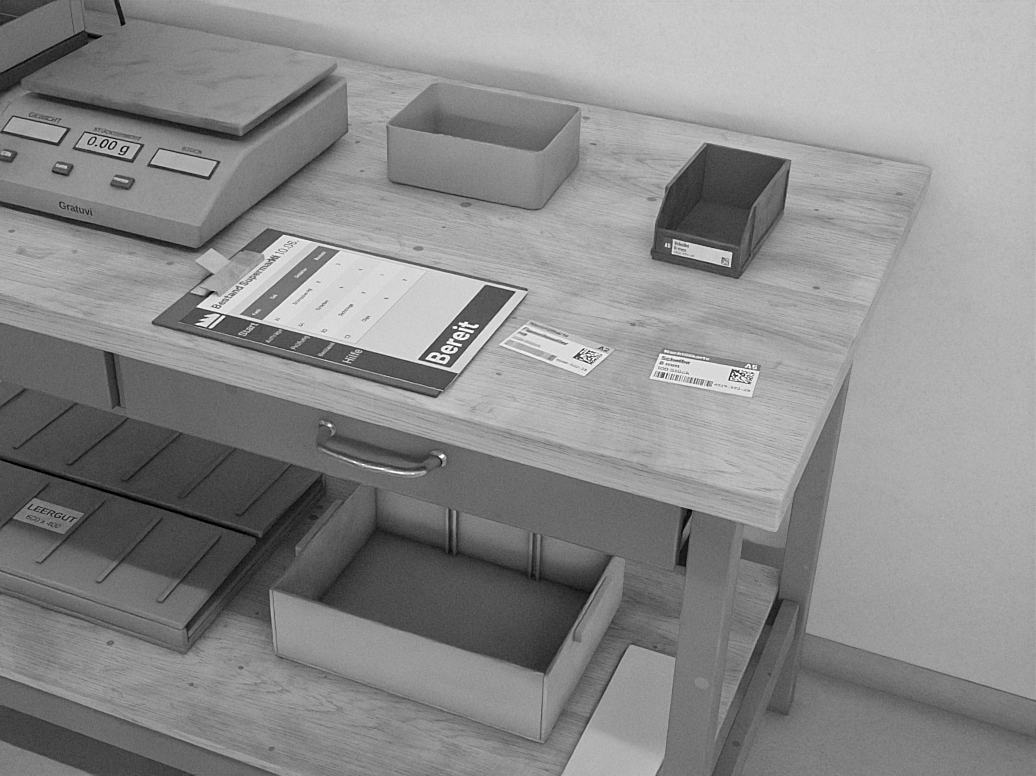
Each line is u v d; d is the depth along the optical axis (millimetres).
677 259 1656
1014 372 2017
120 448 2351
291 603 1992
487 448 1412
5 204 1740
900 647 2325
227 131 1686
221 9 2226
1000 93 1838
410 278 1610
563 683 1954
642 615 2148
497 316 1548
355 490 2179
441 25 2094
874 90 1898
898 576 2259
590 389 1447
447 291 1589
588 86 2052
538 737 1933
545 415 1408
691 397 1440
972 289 1981
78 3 2097
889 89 1890
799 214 1771
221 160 1673
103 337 1541
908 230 1792
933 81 1863
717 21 1933
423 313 1550
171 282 1600
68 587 2084
